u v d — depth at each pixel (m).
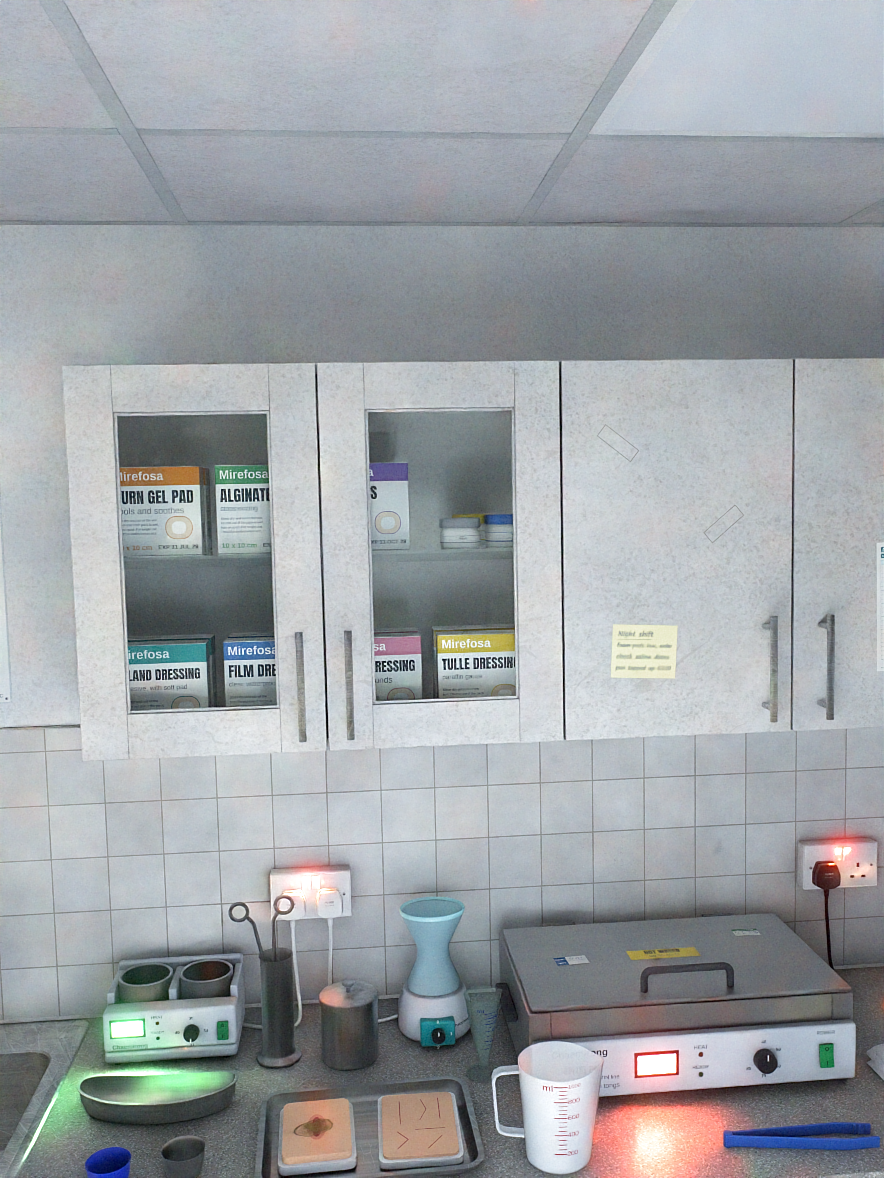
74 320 1.882
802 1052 1.674
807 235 1.995
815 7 1.088
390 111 1.358
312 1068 1.785
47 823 1.941
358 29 1.119
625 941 1.882
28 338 1.877
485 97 1.317
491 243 1.940
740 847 2.074
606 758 2.033
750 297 1.994
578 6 1.077
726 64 1.229
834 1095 1.673
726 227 1.979
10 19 1.079
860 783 2.086
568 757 2.025
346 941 2.014
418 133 1.438
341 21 1.099
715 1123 1.606
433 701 1.688
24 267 1.866
